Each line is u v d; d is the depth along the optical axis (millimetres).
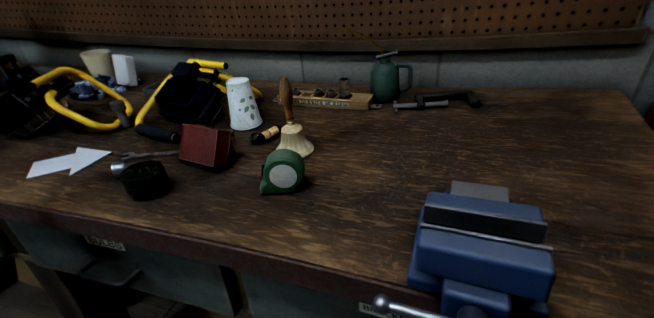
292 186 622
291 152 616
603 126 736
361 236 525
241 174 701
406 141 756
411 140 758
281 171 605
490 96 914
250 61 1188
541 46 864
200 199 641
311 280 500
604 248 480
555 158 657
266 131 808
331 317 567
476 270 357
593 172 615
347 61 1067
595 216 529
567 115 790
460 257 356
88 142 882
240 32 1130
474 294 361
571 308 412
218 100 898
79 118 871
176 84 894
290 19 1050
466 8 884
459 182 494
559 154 666
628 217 524
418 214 556
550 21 845
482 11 876
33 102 885
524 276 341
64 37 1396
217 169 727
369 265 478
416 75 1016
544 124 765
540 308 396
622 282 437
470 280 366
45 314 1375
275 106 991
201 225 579
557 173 620
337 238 525
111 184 711
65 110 861
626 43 816
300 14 1032
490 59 934
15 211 694
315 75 1127
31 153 852
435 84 1011
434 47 940
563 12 830
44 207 668
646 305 413
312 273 491
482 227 405
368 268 474
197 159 712
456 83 991
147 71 1373
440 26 921
